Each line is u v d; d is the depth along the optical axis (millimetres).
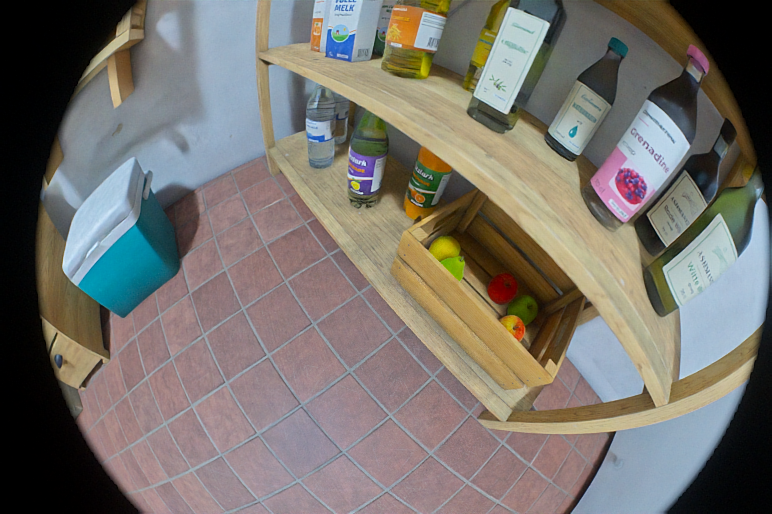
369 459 418
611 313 150
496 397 436
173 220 619
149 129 369
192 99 449
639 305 156
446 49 462
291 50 408
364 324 614
